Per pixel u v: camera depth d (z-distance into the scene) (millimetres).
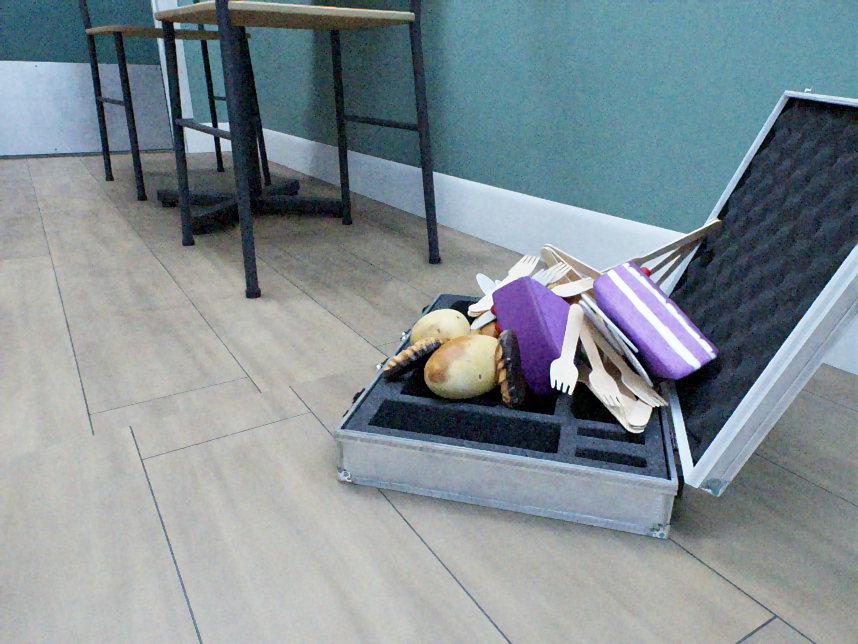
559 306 687
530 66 1217
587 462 535
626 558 508
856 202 469
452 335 647
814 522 553
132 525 542
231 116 990
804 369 449
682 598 472
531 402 723
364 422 592
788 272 526
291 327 953
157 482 597
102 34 1890
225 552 512
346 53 1865
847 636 445
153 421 699
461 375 601
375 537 528
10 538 529
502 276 1194
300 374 807
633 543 524
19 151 2579
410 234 1493
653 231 1041
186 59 2715
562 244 1228
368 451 577
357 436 572
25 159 2559
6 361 839
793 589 482
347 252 1343
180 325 958
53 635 441
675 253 768
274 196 1683
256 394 757
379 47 1694
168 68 1237
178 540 525
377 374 684
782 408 463
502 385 611
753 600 472
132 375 803
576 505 540
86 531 536
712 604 467
